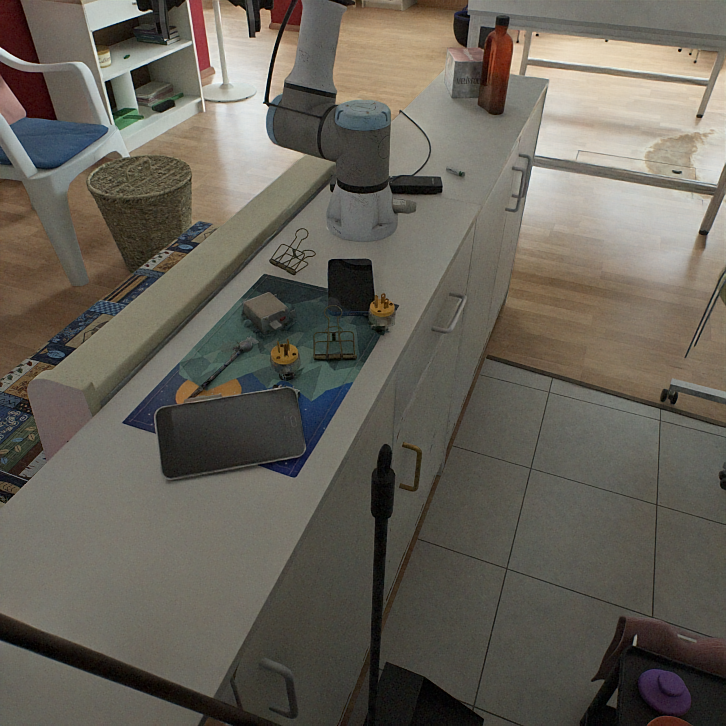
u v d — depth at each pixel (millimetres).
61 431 810
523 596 1434
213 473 690
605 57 4863
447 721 1228
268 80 1041
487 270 1557
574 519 1596
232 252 1005
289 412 709
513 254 2130
